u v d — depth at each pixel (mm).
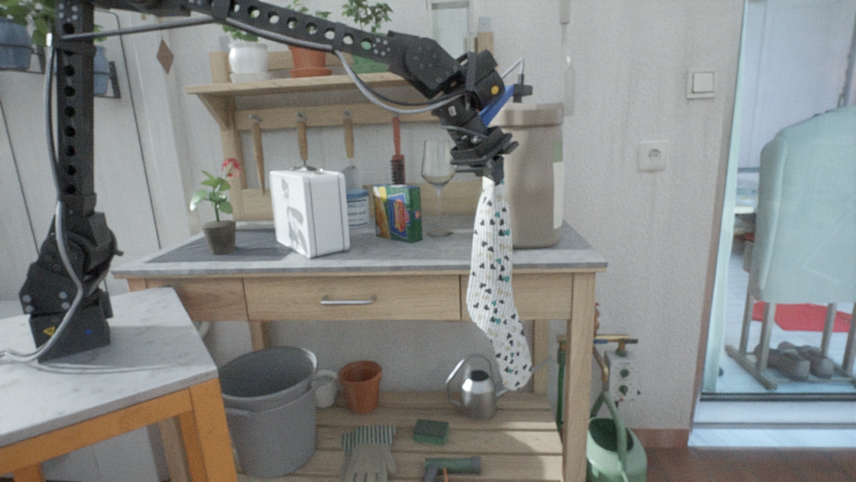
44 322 636
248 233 1240
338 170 1428
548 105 888
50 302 640
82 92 609
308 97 1381
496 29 1285
